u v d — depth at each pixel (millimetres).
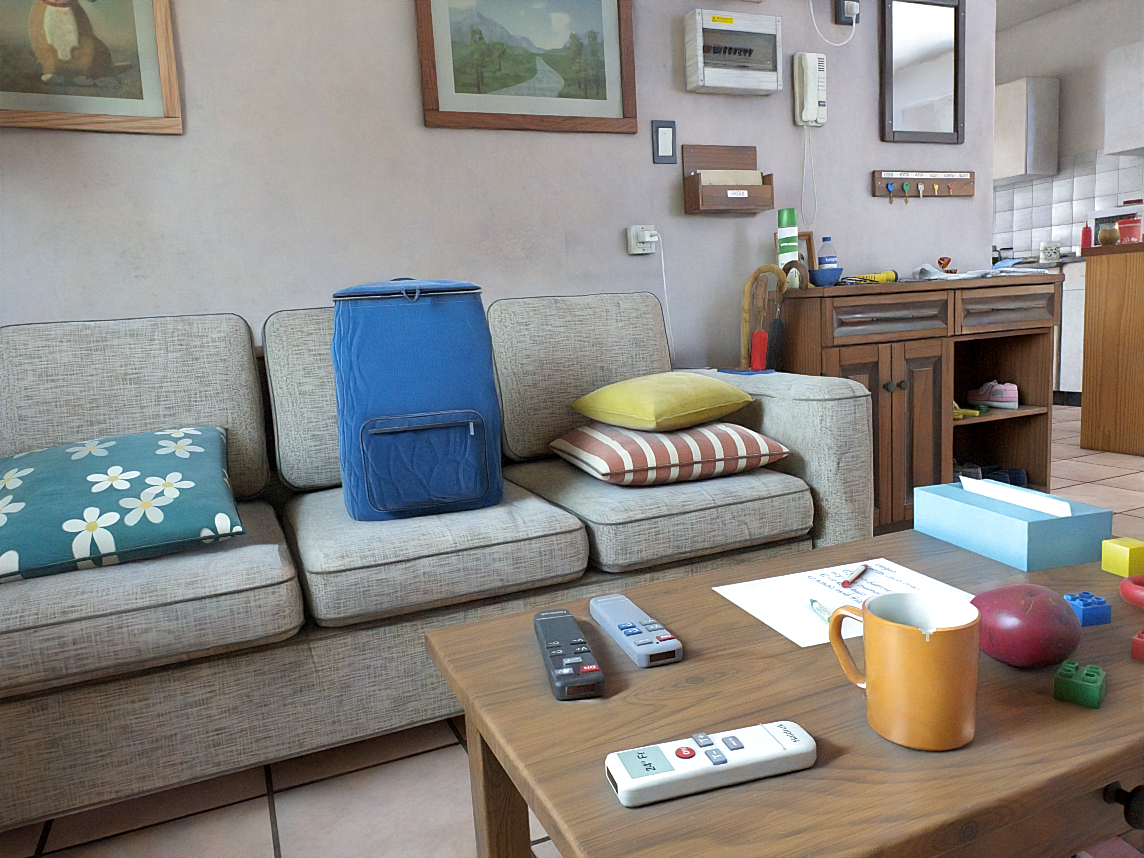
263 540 1401
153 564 1296
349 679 1337
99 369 1592
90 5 1805
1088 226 5013
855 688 695
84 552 1256
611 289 2392
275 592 1245
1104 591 877
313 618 1306
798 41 2553
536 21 2207
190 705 1242
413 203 2138
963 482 1142
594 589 1502
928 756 587
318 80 2014
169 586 1202
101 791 1209
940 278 2479
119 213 1877
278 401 1734
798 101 2553
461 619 1403
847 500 1685
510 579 1405
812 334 2352
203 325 1688
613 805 552
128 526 1286
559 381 1954
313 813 1315
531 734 652
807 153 2613
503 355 1927
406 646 1367
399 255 2139
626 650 786
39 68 1781
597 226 2352
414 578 1336
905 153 2771
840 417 1659
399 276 2145
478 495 1484
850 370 2366
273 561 1282
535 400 1923
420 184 2140
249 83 1954
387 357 1446
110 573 1248
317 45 2005
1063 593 878
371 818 1292
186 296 1951
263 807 1340
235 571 1246
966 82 2844
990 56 2874
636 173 2383
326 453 1731
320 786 1391
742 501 1575
